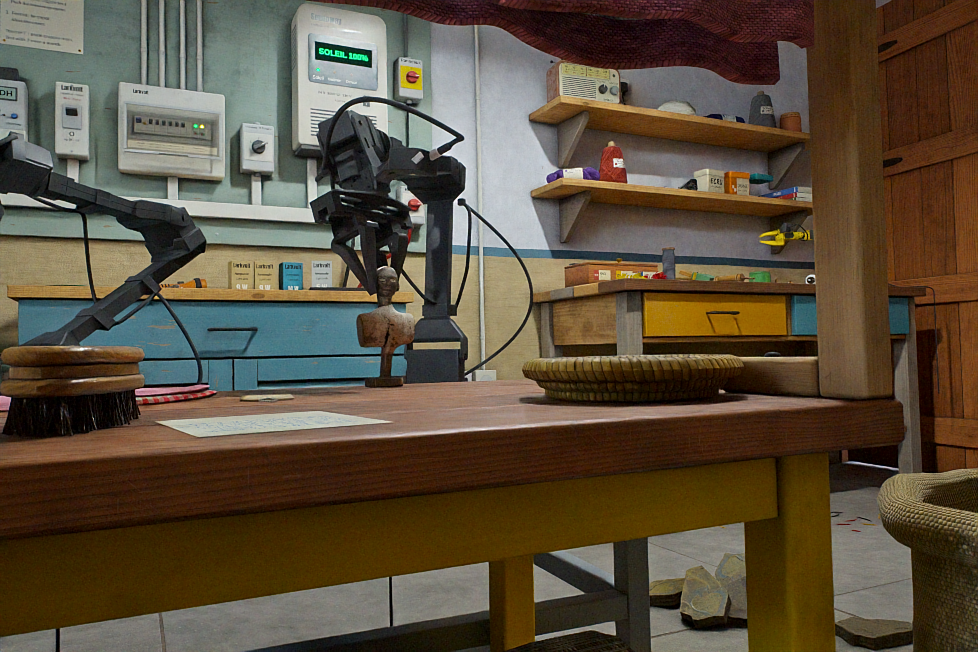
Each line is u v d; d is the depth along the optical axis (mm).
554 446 396
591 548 2084
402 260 909
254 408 550
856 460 3454
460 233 2732
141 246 2268
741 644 1393
